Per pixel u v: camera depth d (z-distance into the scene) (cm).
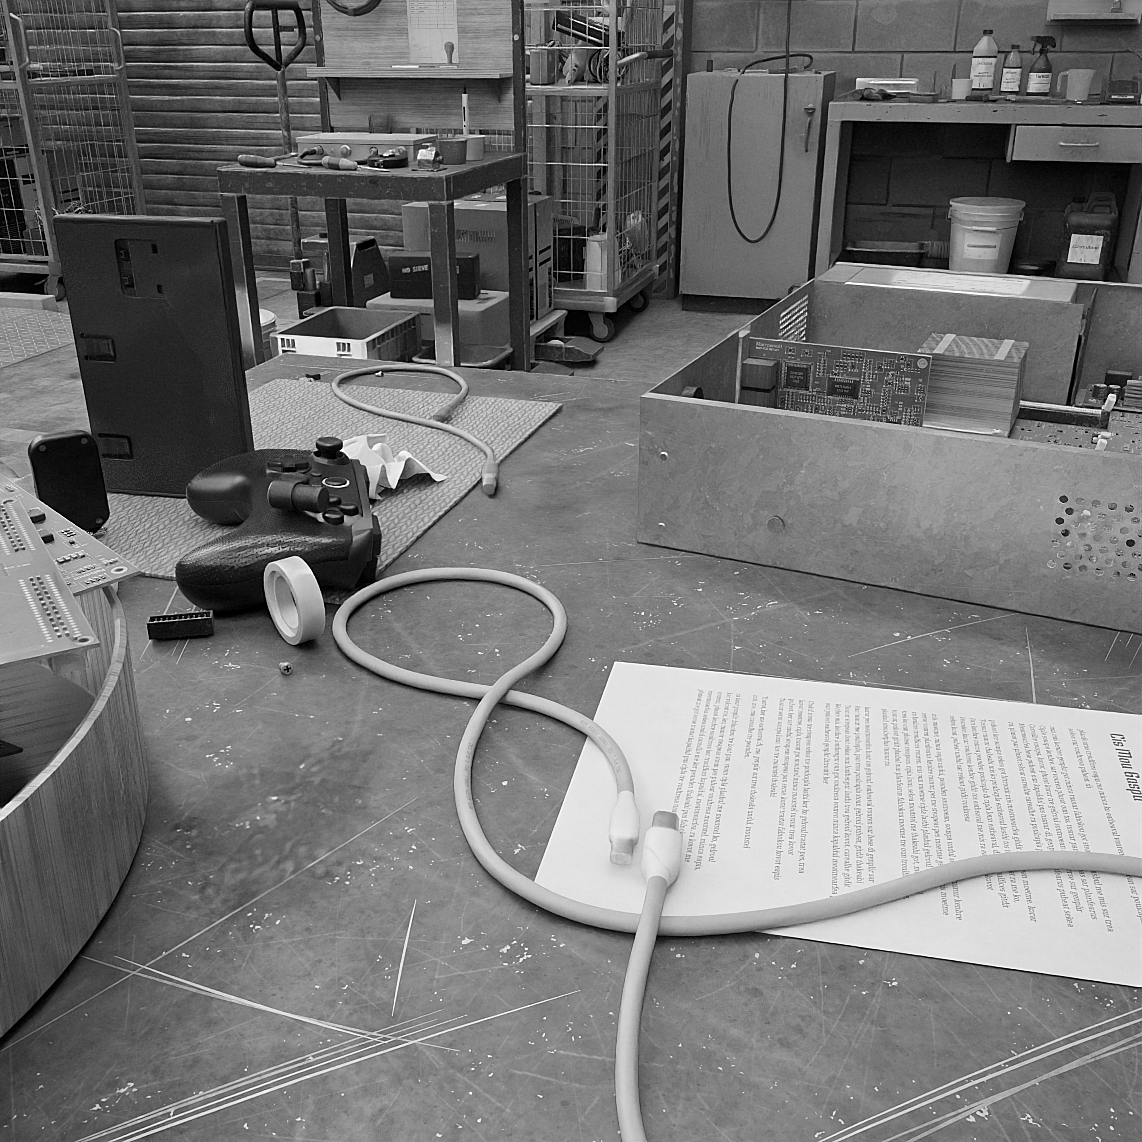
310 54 551.6
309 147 321.4
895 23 478.7
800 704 51.5
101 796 38.3
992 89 477.6
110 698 39.1
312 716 50.9
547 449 82.8
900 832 43.3
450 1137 31.6
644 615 59.5
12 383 413.0
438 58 332.6
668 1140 31.5
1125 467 54.7
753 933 38.6
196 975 37.1
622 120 506.4
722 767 47.1
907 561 61.1
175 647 56.6
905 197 503.7
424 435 84.9
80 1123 32.1
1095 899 39.9
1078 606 58.1
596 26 418.2
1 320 482.1
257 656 55.8
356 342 323.6
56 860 35.7
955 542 59.6
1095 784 45.9
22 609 39.8
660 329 480.8
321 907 39.9
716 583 62.8
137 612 60.1
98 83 533.7
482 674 54.1
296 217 421.7
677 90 496.2
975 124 484.6
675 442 64.3
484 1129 31.8
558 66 449.1
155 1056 34.1
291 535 58.8
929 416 81.4
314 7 337.3
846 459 60.4
